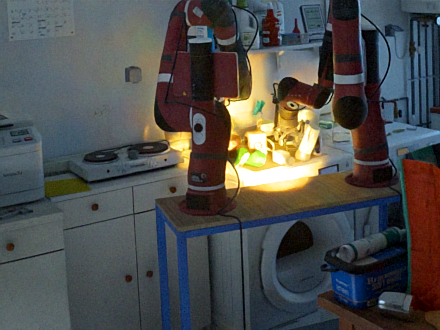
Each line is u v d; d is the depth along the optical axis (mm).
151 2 3324
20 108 2982
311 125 3028
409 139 3347
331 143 3330
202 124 2427
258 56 3671
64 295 2486
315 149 3105
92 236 2742
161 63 2656
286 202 2490
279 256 3427
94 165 2872
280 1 3746
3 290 2362
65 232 2680
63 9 3081
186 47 2651
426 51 4326
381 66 4172
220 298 3028
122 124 3248
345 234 3056
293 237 3427
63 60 3087
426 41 4324
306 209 2433
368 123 2652
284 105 2754
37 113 3024
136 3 3281
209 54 2437
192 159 2445
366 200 2512
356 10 2466
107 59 3204
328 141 3372
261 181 2854
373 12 4129
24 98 2992
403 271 1936
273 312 2898
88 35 3151
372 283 1871
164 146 3086
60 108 3082
